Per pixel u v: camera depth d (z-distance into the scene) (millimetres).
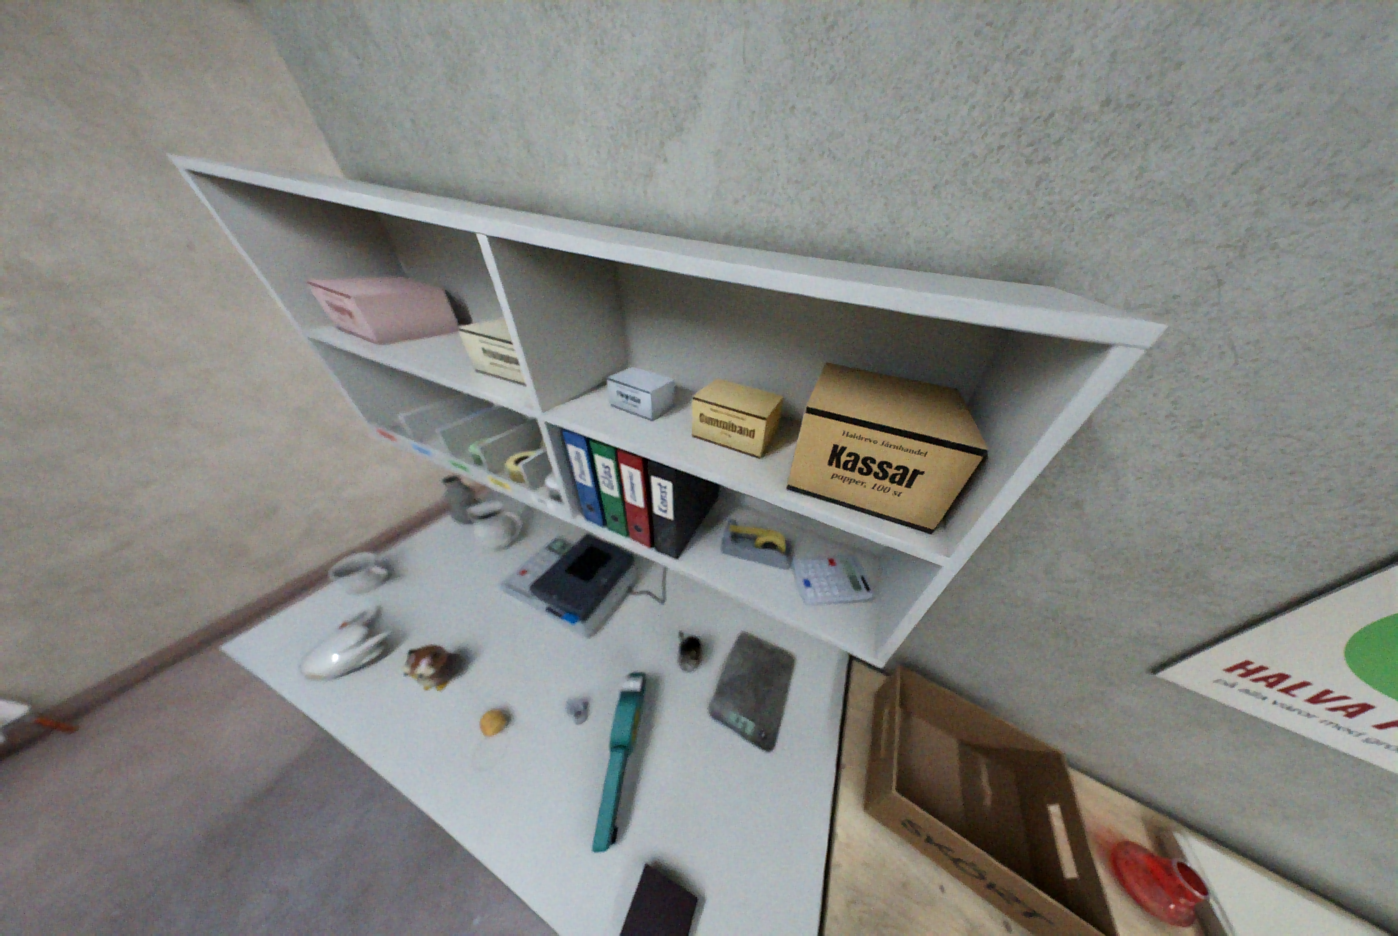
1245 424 428
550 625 938
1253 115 326
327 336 751
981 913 657
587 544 1002
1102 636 645
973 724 794
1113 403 462
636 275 632
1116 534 544
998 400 417
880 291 293
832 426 402
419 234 802
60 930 1072
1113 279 405
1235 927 663
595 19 473
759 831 672
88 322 1194
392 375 928
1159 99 338
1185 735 686
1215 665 585
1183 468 471
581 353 627
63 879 1136
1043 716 811
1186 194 358
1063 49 343
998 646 756
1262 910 685
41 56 1059
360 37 623
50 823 1217
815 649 954
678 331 658
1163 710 676
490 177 659
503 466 860
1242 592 522
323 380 1660
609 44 480
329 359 820
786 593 650
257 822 1223
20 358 1133
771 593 647
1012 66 358
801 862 648
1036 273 425
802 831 678
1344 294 357
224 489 1517
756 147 470
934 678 899
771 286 326
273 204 700
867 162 433
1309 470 429
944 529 447
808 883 631
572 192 608
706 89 461
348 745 724
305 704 772
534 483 801
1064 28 338
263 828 1214
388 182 767
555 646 897
